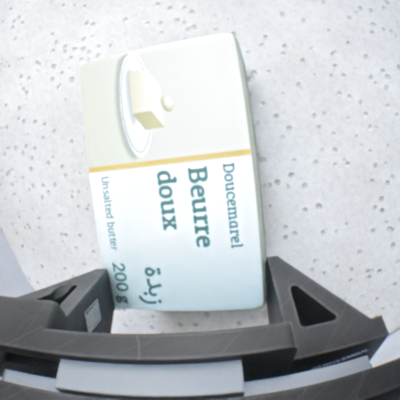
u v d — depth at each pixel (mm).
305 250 138
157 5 154
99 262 162
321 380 55
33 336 64
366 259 131
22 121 174
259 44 143
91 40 163
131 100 119
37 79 171
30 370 68
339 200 135
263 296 109
